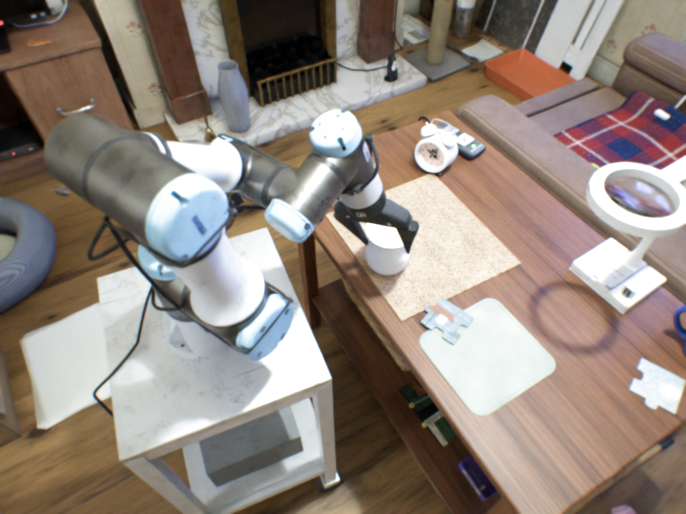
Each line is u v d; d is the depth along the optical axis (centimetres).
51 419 137.7
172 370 75.4
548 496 67.3
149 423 70.2
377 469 128.6
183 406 71.7
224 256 49.4
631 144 135.1
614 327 83.9
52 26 182.9
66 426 136.6
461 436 73.2
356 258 93.8
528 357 80.3
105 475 128.3
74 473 128.7
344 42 241.2
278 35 219.3
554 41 239.8
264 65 226.0
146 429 69.7
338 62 246.1
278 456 106.3
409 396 122.3
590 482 68.4
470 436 72.6
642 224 60.0
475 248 94.7
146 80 207.7
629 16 218.4
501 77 235.9
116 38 190.6
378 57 244.8
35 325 157.2
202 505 99.9
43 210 189.7
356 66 243.6
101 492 125.8
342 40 239.8
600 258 90.1
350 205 69.2
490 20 268.0
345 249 95.4
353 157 60.3
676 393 76.0
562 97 155.3
